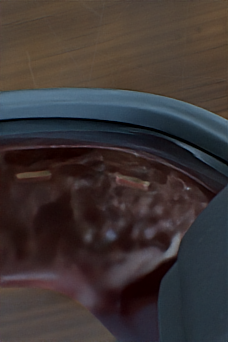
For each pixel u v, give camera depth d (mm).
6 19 270
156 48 270
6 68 274
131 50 270
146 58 271
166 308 61
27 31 271
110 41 270
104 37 270
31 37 271
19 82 275
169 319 60
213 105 273
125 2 266
